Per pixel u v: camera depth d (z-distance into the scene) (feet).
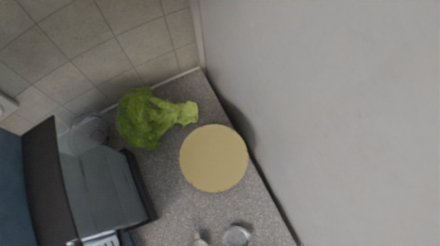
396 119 0.302
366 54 0.315
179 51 1.426
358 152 0.444
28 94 0.945
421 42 0.200
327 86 0.467
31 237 0.451
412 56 0.225
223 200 1.326
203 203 1.317
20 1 0.525
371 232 0.473
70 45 0.891
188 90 1.637
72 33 0.840
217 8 0.896
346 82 0.399
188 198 1.327
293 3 0.434
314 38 0.432
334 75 0.426
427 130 0.240
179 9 1.091
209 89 1.642
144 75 1.461
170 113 1.310
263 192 1.347
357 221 0.534
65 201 0.510
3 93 0.801
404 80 0.257
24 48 0.711
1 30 0.551
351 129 0.442
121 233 0.875
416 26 0.197
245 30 0.748
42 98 1.050
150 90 1.232
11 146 0.534
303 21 0.437
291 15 0.465
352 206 0.541
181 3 1.057
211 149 1.033
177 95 1.620
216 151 1.029
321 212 0.779
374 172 0.406
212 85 1.852
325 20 0.371
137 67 1.348
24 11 0.573
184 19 1.179
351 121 0.432
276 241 1.218
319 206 0.778
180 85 1.655
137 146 1.158
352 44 0.336
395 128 0.311
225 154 1.024
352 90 0.391
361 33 0.303
